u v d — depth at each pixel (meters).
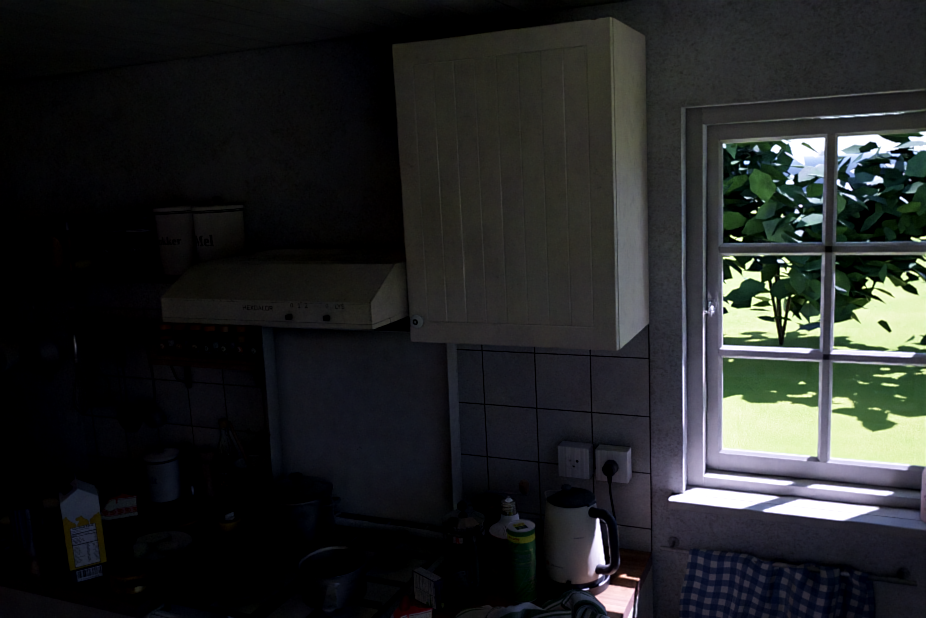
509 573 1.933
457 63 1.782
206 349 2.527
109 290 2.765
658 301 2.020
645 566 2.067
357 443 2.373
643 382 2.063
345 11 1.875
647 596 2.098
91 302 2.810
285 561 2.056
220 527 2.388
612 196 1.696
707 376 2.117
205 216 2.326
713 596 2.041
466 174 1.819
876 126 1.863
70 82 2.672
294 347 2.416
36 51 2.201
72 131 2.706
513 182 1.778
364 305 1.799
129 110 2.592
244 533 2.378
